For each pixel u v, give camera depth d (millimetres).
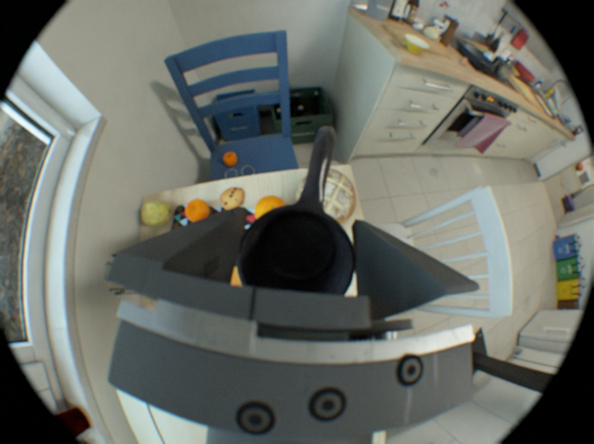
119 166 418
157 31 484
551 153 1075
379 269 89
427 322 1034
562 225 1080
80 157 284
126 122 433
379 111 825
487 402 507
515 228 1204
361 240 120
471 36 623
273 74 586
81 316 225
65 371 145
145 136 541
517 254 1125
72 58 173
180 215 489
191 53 440
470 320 1003
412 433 617
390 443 603
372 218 1251
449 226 1227
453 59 522
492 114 710
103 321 281
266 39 458
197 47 431
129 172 464
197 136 1031
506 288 296
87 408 126
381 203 1281
